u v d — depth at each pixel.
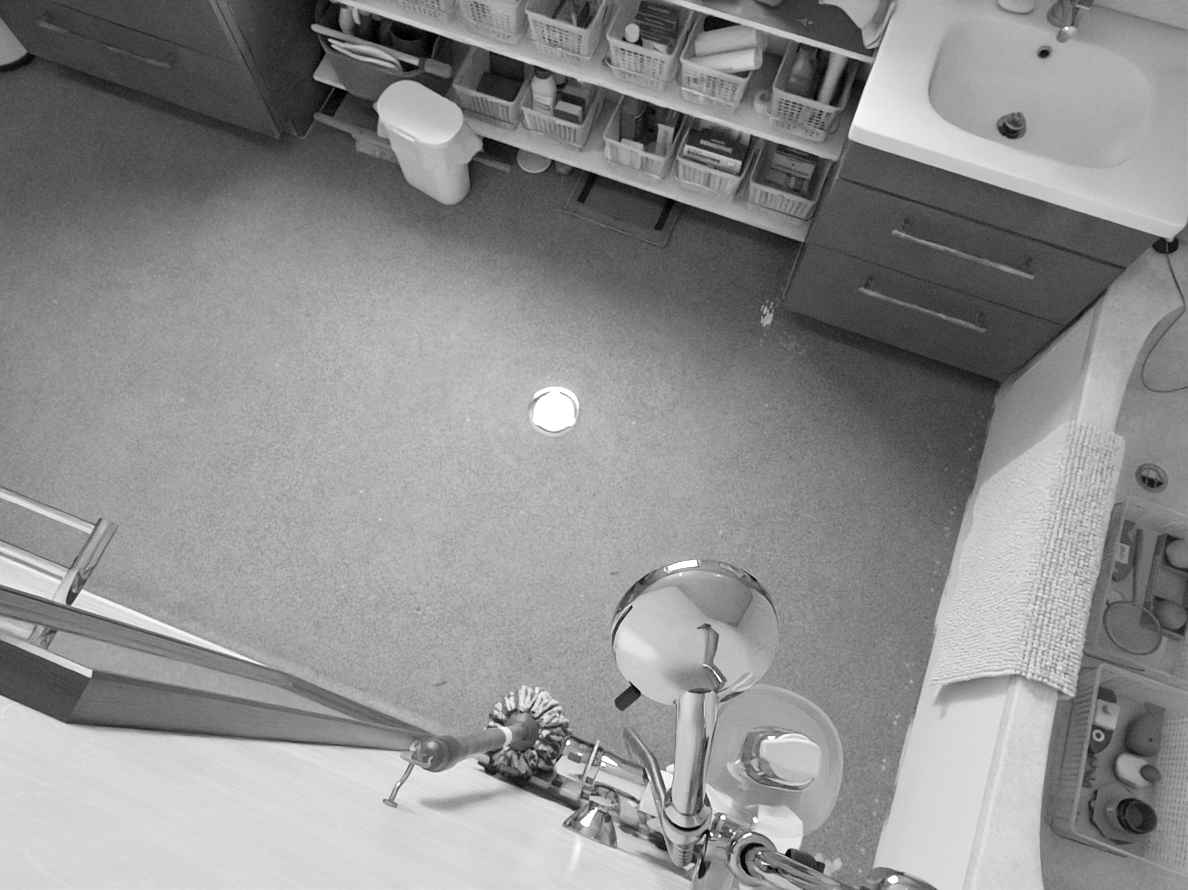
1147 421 2.151
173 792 0.374
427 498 2.291
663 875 0.955
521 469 2.319
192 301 2.469
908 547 2.250
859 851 2.020
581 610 2.197
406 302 2.474
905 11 1.758
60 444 2.331
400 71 2.376
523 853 0.649
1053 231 1.745
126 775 0.370
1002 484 1.964
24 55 2.710
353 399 2.378
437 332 2.445
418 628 2.180
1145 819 1.819
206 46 2.240
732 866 0.656
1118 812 1.820
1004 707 1.602
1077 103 1.818
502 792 1.203
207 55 2.275
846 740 2.098
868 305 2.189
